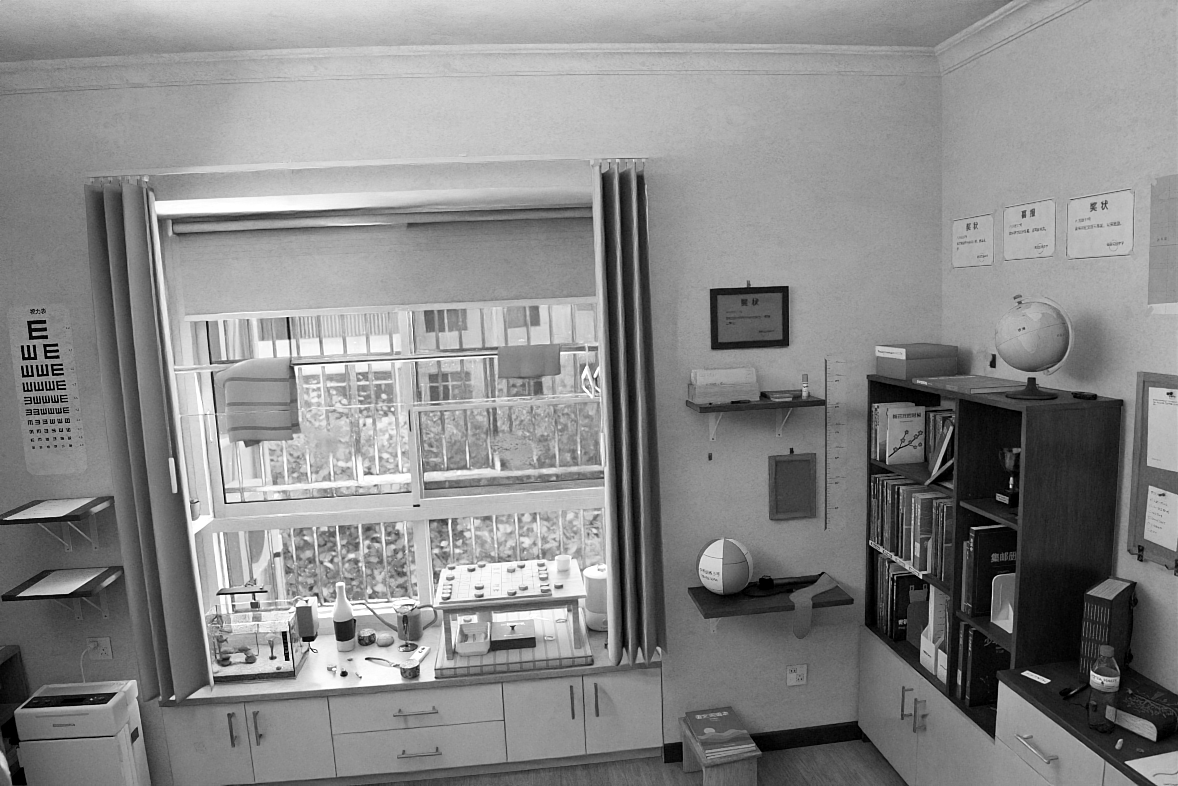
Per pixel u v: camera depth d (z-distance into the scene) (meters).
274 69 2.469
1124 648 1.928
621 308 2.548
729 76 2.660
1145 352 1.911
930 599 2.558
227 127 2.493
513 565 3.160
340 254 3.015
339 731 2.778
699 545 2.855
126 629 2.652
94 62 2.358
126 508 2.478
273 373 2.691
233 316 2.988
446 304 3.078
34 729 2.405
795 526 2.890
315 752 2.777
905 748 2.617
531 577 3.012
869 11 2.299
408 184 2.582
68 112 2.428
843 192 2.756
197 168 2.411
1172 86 1.765
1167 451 1.842
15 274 2.469
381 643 3.073
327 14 2.153
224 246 2.963
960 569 2.316
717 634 2.907
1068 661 2.035
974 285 2.639
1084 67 2.047
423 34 2.364
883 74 2.713
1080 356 2.147
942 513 2.424
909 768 2.592
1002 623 2.213
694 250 2.720
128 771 2.497
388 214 2.986
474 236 3.069
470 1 2.121
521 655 2.864
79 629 2.632
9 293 2.474
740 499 2.852
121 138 2.458
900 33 2.506
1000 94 2.421
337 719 2.771
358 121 2.539
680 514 2.832
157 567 2.538
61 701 2.452
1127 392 1.979
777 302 2.765
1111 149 1.977
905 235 2.802
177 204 2.592
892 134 2.751
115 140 2.456
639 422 2.611
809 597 2.706
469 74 2.554
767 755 2.953
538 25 2.336
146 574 2.482
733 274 2.747
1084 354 2.131
